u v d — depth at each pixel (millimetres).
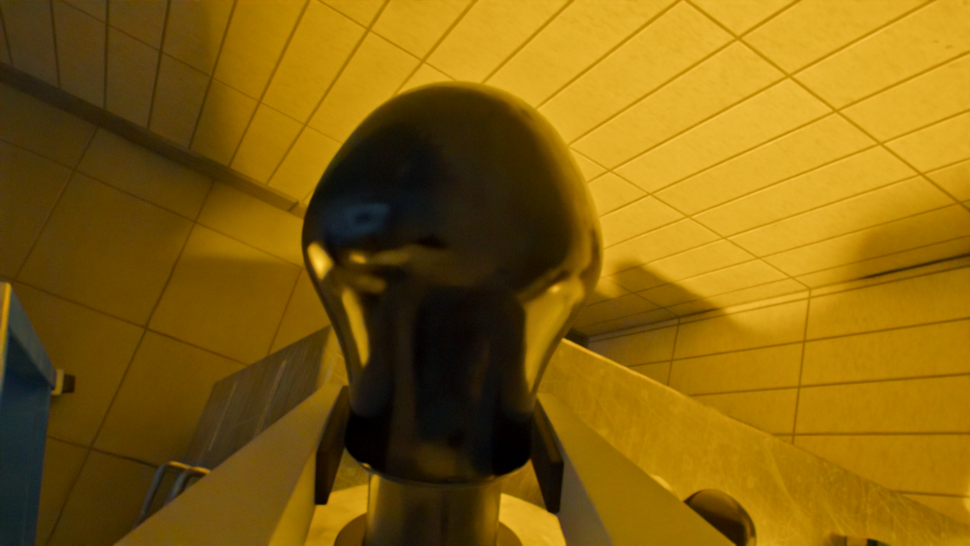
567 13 669
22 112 1145
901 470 818
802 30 612
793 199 845
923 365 845
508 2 677
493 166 100
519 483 451
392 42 782
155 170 1224
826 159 761
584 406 486
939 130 676
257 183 1235
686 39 658
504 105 107
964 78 611
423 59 795
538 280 101
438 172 99
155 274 1193
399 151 101
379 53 806
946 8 554
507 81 789
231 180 1248
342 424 123
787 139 749
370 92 884
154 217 1209
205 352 1207
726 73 684
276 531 79
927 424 813
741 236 957
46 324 1105
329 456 107
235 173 1221
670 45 671
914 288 895
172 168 1238
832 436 913
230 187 1279
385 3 727
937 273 877
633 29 665
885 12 572
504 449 115
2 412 876
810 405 960
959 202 767
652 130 798
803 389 980
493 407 111
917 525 630
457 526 117
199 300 1218
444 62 788
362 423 115
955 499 756
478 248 97
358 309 104
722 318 1175
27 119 1147
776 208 873
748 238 957
